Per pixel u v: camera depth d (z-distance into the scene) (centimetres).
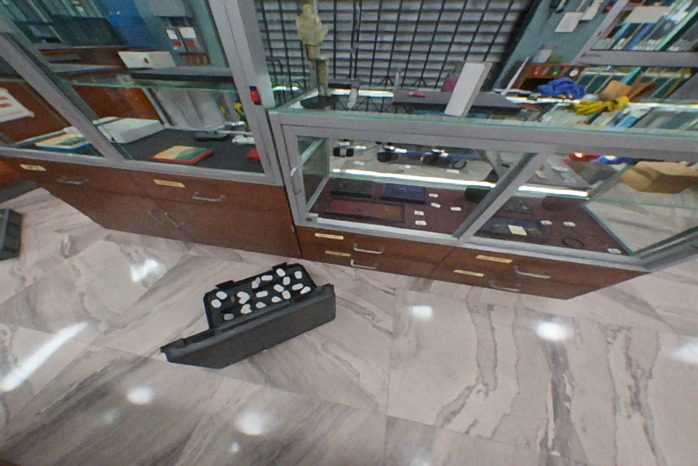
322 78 52.9
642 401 78.6
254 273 119.3
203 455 67.4
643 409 76.9
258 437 70.5
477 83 42.8
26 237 138.7
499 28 172.7
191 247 133.5
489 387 81.3
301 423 73.2
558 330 97.5
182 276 117.4
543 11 158.0
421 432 71.8
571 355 89.8
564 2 150.5
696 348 92.4
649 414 75.9
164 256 127.9
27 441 69.3
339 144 76.1
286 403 77.2
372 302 107.0
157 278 116.3
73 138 92.6
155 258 126.7
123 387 80.2
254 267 122.4
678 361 88.6
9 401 76.8
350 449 68.7
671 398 79.3
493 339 94.3
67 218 153.3
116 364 85.8
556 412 76.0
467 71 42.8
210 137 99.9
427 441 70.2
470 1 172.5
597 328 98.4
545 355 89.7
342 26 199.0
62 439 69.8
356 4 185.7
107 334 94.3
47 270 119.5
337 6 188.9
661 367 86.9
